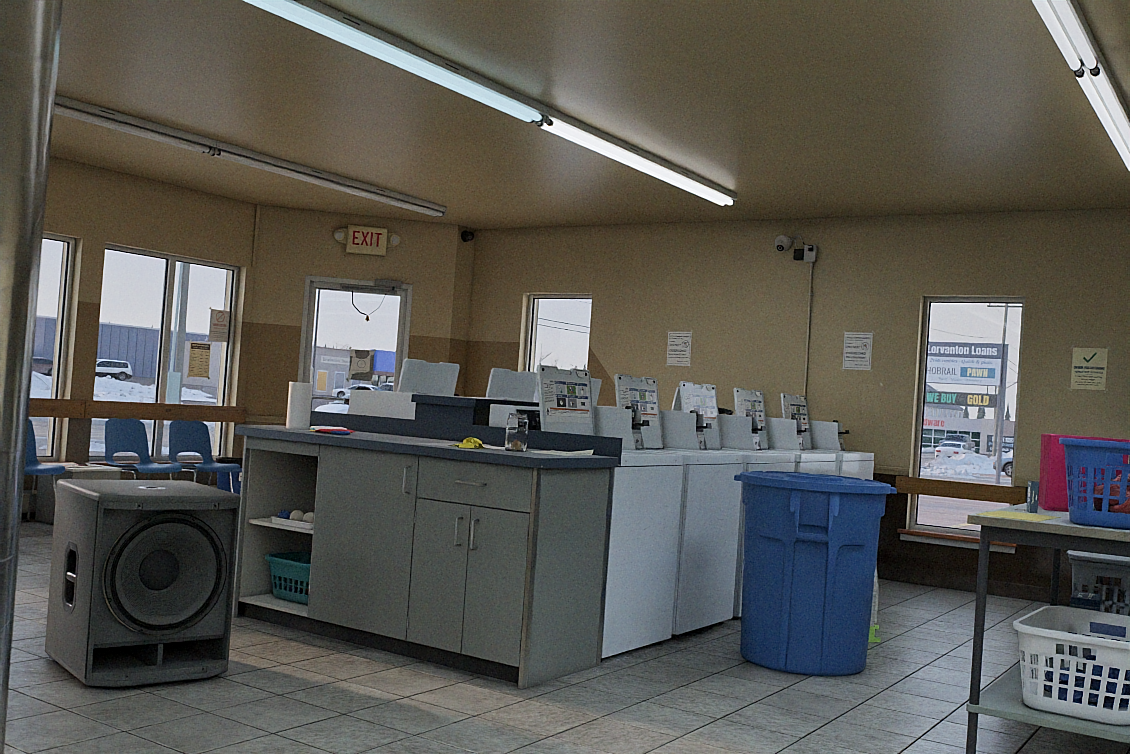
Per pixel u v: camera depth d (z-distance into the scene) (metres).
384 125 6.547
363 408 5.745
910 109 5.444
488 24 4.636
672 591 5.384
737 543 6.117
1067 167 6.382
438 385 6.032
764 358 8.753
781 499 4.964
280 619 5.195
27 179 0.209
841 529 4.901
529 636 4.381
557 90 5.556
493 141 6.767
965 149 6.145
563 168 7.412
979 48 4.497
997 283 7.816
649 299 9.350
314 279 9.939
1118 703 3.436
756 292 8.821
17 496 0.214
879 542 8.174
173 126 6.945
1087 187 6.854
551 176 7.705
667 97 5.543
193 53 5.337
